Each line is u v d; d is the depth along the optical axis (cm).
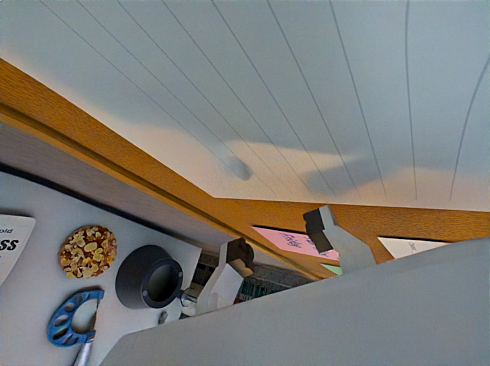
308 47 6.8
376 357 7.9
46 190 43.6
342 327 8.9
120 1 7.0
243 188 17.7
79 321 47.9
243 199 20.5
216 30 7.0
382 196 13.4
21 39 9.8
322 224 13.4
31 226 40.7
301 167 12.8
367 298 9.1
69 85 11.5
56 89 12.1
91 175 32.4
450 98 7.1
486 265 8.1
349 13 5.7
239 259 14.9
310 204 17.4
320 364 8.5
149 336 13.2
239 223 29.1
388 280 9.1
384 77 7.0
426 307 8.1
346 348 8.4
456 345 7.4
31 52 10.2
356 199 14.5
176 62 8.5
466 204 11.9
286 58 7.2
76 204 47.2
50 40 9.3
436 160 9.6
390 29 5.8
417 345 7.6
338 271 39.9
